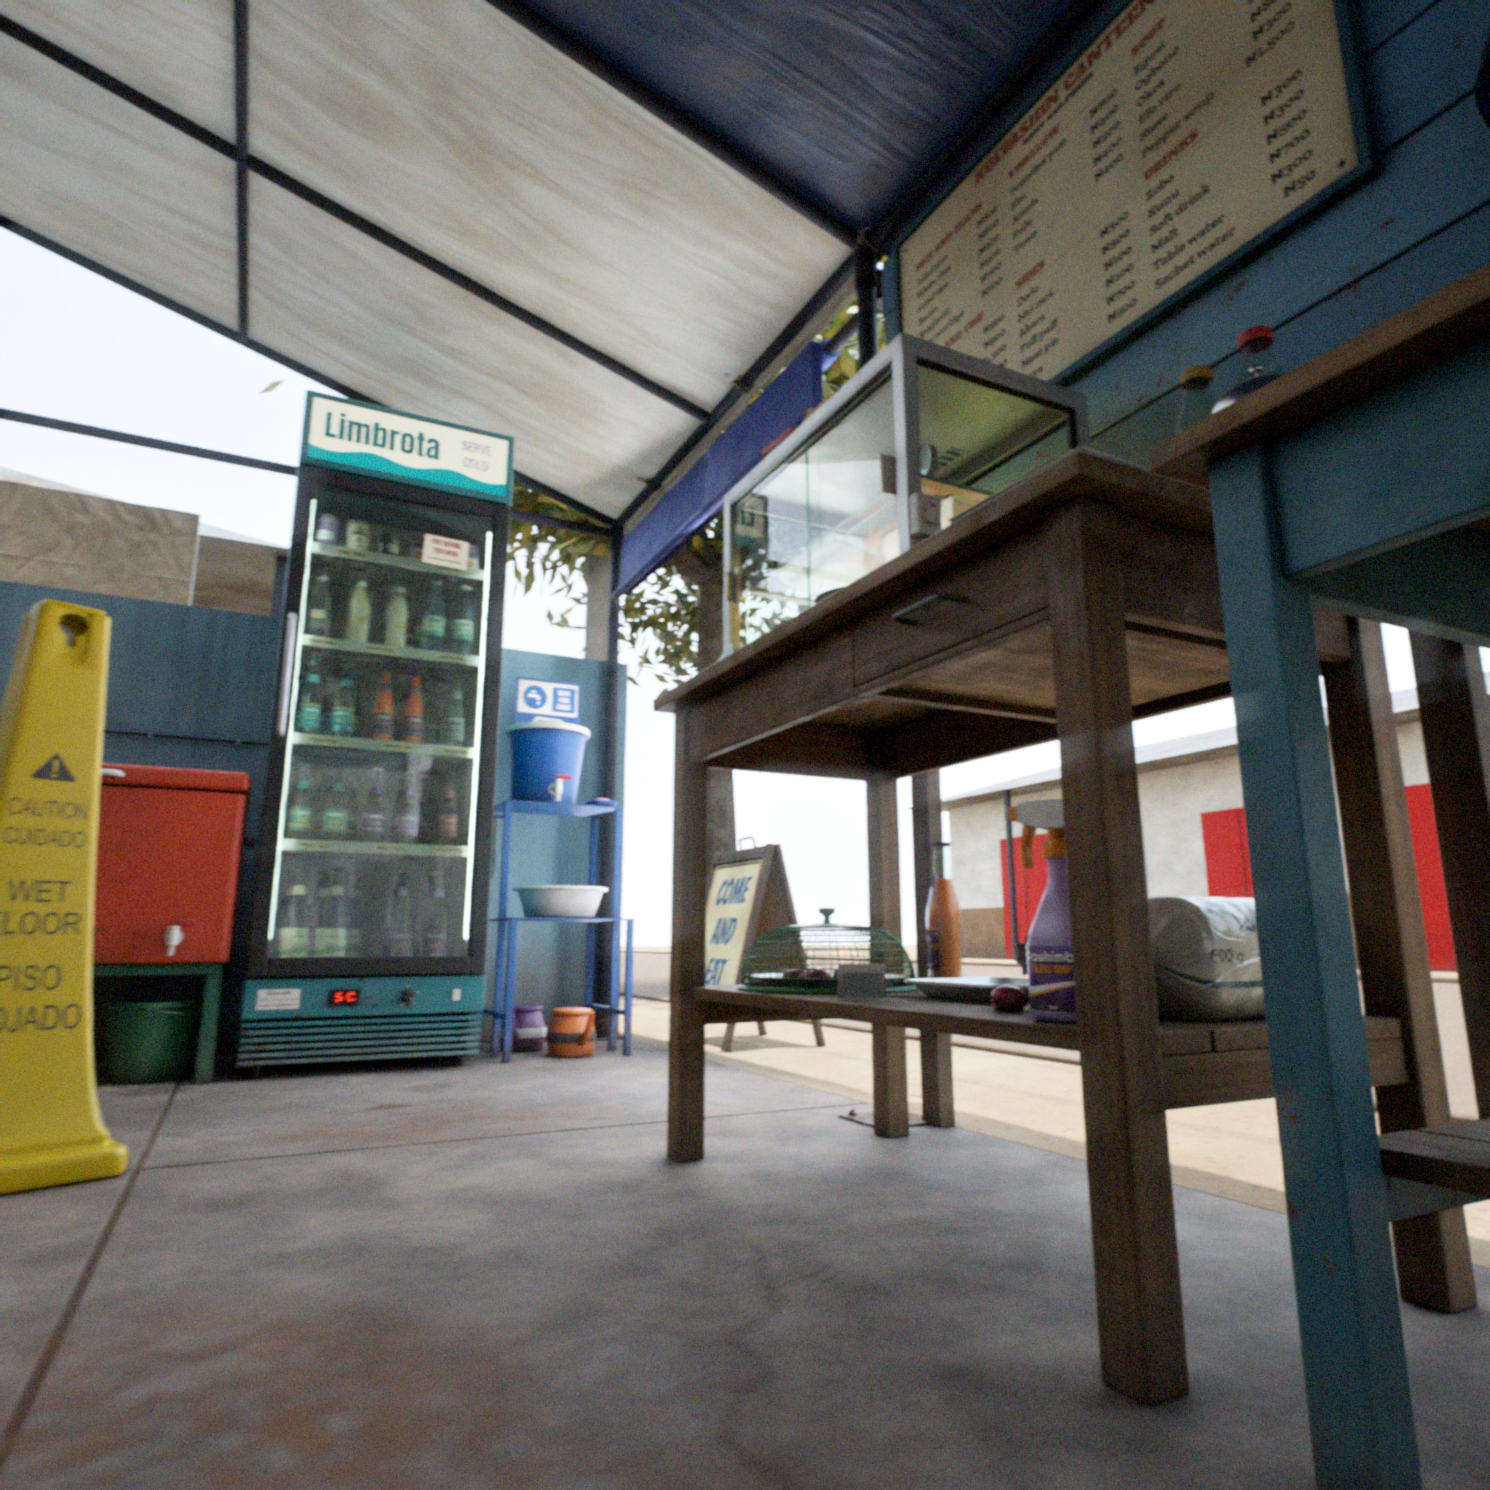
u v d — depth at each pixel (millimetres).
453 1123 1920
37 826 1539
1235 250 1395
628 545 3796
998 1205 1331
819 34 1911
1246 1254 1125
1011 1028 959
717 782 6987
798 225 2364
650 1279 1043
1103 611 900
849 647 1275
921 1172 1518
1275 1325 919
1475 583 881
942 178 2140
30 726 1557
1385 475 664
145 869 2450
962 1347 869
